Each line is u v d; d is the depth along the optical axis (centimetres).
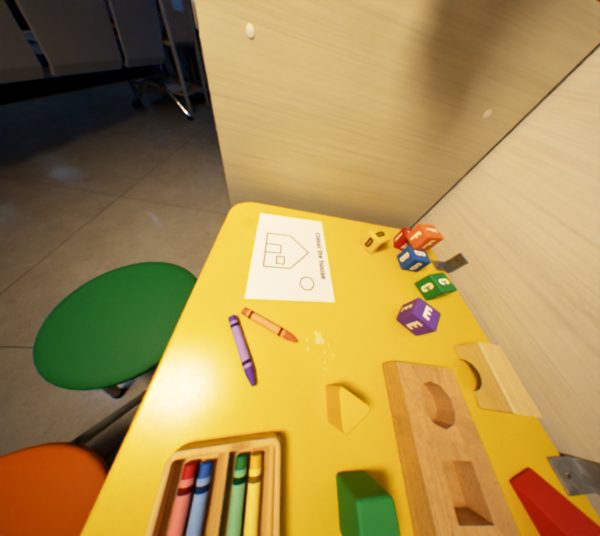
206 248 85.5
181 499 12.5
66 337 33.7
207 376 18.1
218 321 21.6
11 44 65.2
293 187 39.7
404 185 38.8
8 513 22.1
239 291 24.6
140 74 136.1
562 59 23.2
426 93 26.2
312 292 27.0
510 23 20.9
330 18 20.8
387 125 29.6
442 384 19.8
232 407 17.1
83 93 161.3
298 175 37.3
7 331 52.0
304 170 36.3
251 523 12.5
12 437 41.0
